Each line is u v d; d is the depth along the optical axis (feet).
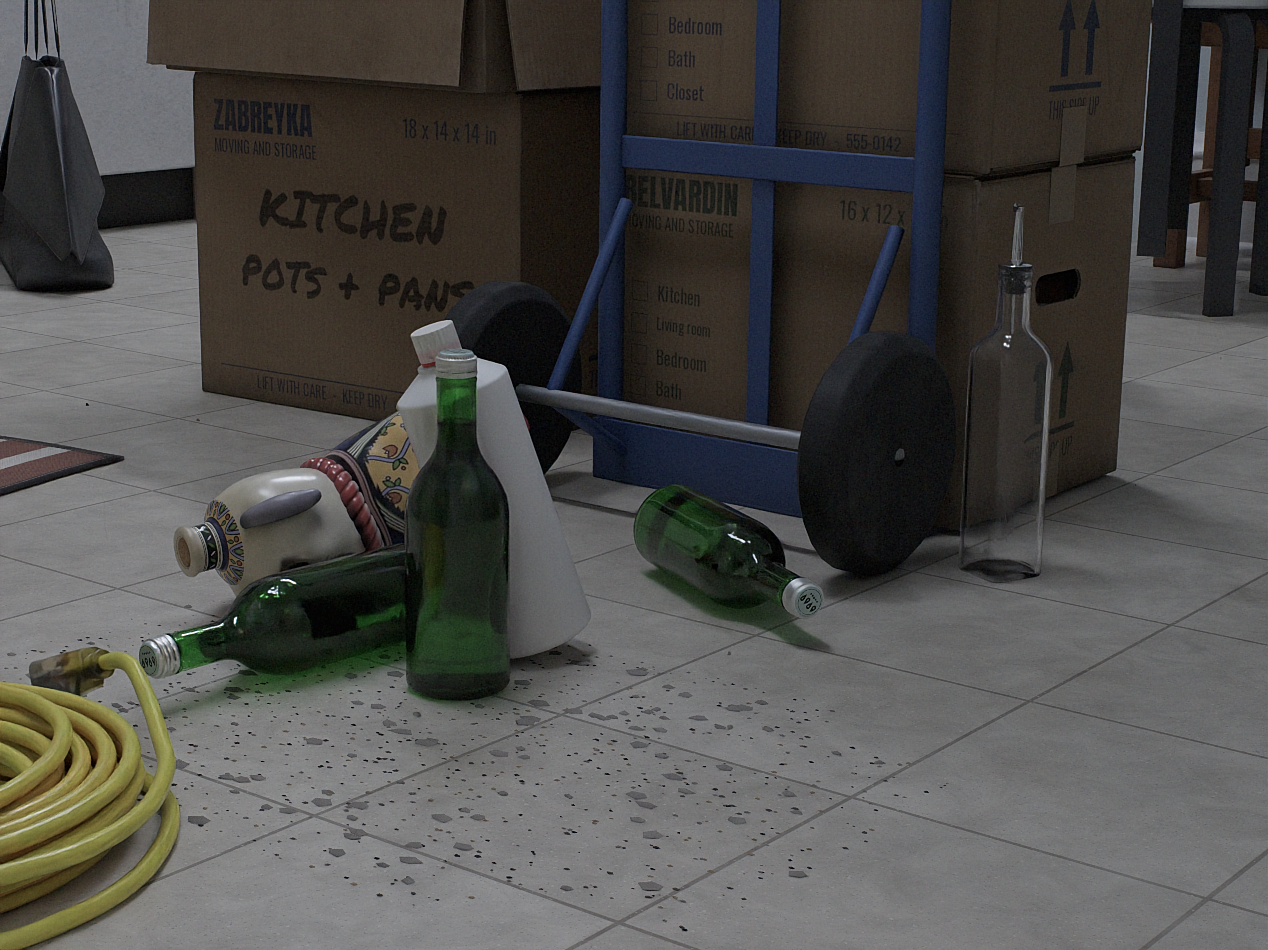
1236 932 3.797
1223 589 5.846
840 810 4.311
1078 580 5.912
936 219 6.087
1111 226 6.782
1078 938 3.766
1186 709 4.914
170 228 12.901
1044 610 5.639
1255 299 10.771
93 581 5.785
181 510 6.517
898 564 5.964
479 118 7.246
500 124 7.203
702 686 5.024
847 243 6.376
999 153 6.109
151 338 9.328
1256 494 6.880
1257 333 9.805
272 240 7.884
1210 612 5.640
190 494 6.707
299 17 7.410
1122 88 6.683
